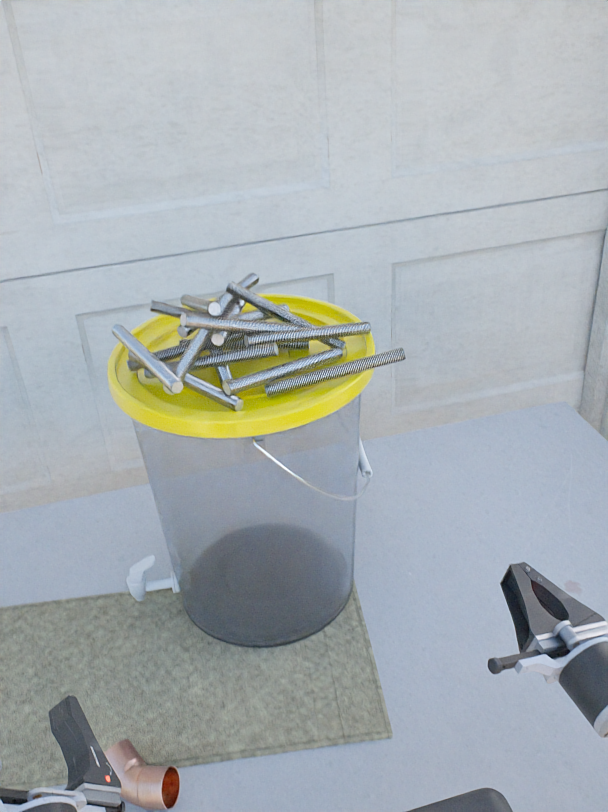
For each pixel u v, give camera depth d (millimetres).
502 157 1531
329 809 869
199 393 876
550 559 1172
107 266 1432
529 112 1495
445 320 1680
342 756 922
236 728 957
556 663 653
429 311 1658
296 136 1404
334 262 1544
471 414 1827
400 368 1722
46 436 1571
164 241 1435
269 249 1495
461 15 1373
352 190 1479
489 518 1257
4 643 1092
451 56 1404
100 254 1417
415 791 881
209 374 939
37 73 1255
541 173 1563
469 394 1805
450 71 1417
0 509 1628
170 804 876
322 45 1339
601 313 1741
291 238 1497
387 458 1407
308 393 890
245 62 1320
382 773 901
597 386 1818
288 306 1051
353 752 925
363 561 1192
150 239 1426
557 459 1376
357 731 944
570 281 1713
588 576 1139
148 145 1346
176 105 1326
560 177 1579
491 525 1243
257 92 1349
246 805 879
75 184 1349
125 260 1434
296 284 1556
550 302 1727
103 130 1316
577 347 1814
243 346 971
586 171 1587
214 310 859
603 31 1453
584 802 859
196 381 877
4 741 961
